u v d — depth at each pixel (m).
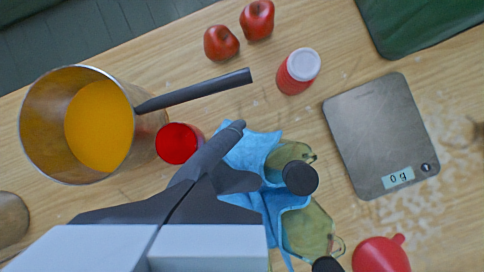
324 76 0.351
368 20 0.326
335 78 0.350
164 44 0.361
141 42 0.362
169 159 0.289
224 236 0.058
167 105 0.240
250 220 0.068
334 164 0.353
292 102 0.354
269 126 0.356
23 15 1.191
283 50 0.353
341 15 0.348
